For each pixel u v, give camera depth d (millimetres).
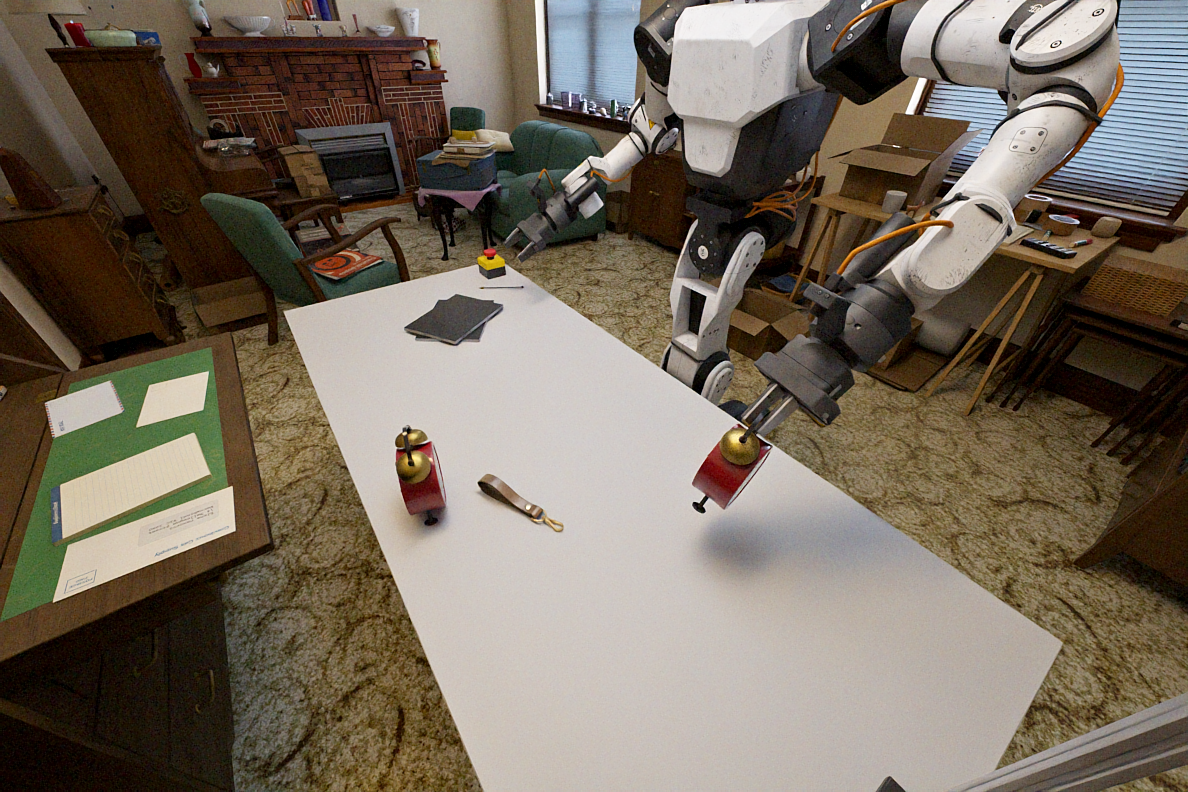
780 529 728
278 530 1599
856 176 2227
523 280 1469
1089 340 2101
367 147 4383
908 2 587
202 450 834
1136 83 1789
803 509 759
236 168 2573
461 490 787
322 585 1440
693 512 753
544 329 1223
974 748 502
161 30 3492
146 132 2272
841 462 1875
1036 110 463
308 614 1367
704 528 729
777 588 649
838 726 518
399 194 4874
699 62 792
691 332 1235
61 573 639
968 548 1559
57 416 904
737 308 2671
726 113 796
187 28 3564
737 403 1599
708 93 806
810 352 545
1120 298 1778
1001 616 619
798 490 791
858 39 625
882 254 516
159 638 949
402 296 1374
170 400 947
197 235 2604
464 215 4457
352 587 1436
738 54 731
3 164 1772
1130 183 1893
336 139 4336
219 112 3769
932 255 472
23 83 2955
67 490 747
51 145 2979
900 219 510
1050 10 457
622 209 3901
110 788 730
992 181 475
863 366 528
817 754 498
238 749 1105
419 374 1056
